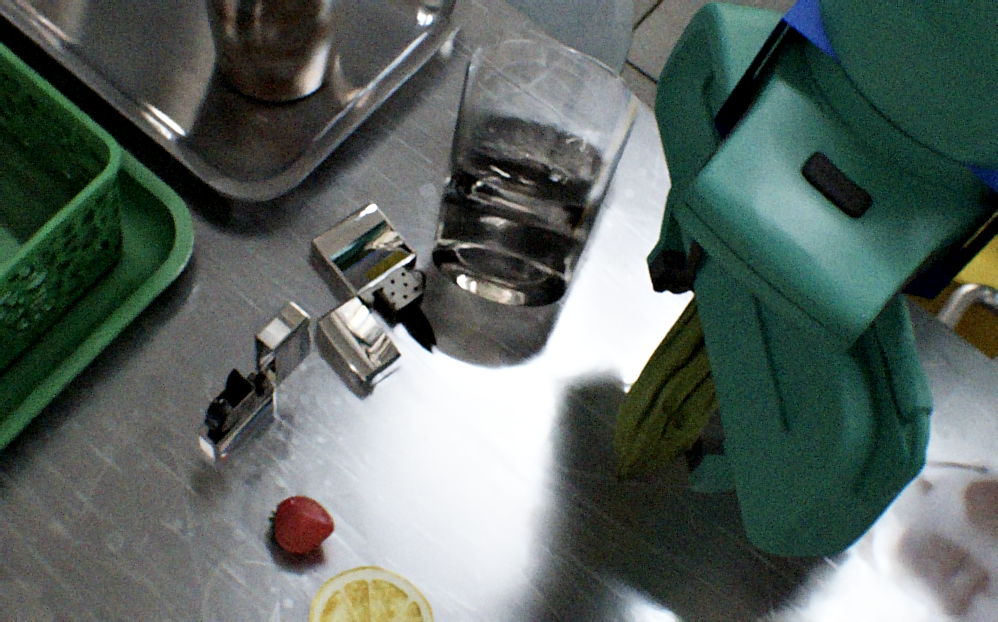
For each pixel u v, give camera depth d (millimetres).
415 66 733
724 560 656
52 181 691
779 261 401
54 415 649
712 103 543
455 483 658
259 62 698
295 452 656
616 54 1154
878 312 400
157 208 687
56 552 620
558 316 703
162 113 724
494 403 679
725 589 650
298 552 625
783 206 405
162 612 614
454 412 674
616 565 649
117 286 679
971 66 384
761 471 482
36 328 647
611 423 681
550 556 648
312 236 707
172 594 618
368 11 769
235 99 734
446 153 738
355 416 667
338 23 703
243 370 671
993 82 386
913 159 409
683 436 542
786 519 465
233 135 724
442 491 656
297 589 627
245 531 636
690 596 647
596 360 695
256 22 666
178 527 633
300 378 672
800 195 407
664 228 587
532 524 654
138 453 646
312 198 717
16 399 644
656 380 546
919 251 408
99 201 625
